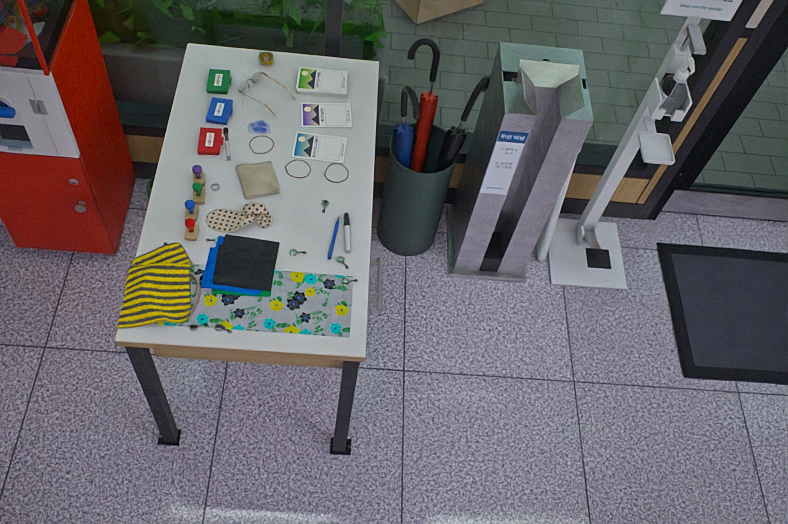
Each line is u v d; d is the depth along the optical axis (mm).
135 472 2422
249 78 2364
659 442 2668
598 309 2937
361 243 2077
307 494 2442
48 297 2718
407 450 2556
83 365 2595
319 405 2608
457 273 2921
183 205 2082
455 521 2446
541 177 2455
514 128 2268
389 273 2924
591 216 2983
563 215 3168
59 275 2769
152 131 2808
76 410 2509
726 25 2381
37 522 2312
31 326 2651
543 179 2464
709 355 2868
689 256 3109
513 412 2670
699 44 2200
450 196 3096
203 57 2391
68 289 2743
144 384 2093
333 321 1939
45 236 2689
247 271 1975
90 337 2653
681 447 2666
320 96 2355
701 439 2691
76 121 2285
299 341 1899
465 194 2793
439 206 2771
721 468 2640
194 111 2268
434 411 2641
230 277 1959
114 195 2733
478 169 2570
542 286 2967
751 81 2596
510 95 2255
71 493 2367
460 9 3794
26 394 2520
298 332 1912
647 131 2487
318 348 1895
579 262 3026
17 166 2370
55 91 2102
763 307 3018
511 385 2725
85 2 2284
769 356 2895
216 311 1919
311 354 1892
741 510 2567
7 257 2786
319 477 2476
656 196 3068
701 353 2869
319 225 2094
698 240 3172
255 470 2466
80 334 2655
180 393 2578
